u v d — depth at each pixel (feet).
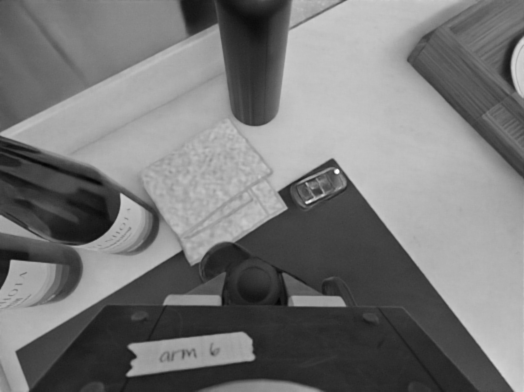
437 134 1.402
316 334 0.374
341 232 1.276
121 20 1.011
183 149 1.331
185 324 0.389
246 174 1.309
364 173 1.351
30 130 1.143
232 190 1.281
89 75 1.119
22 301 0.961
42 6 0.850
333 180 1.281
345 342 0.360
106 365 0.316
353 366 0.322
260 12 0.818
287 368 0.317
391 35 1.554
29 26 0.874
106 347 0.343
